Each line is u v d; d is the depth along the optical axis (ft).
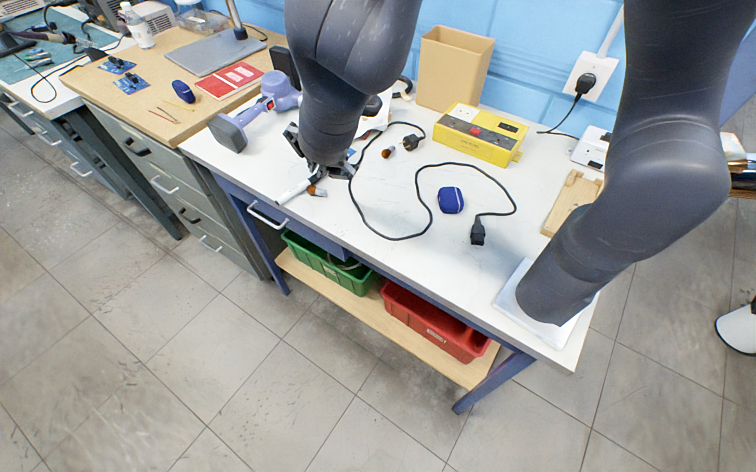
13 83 3.642
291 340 4.581
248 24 3.899
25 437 3.921
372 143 2.681
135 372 4.346
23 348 4.527
